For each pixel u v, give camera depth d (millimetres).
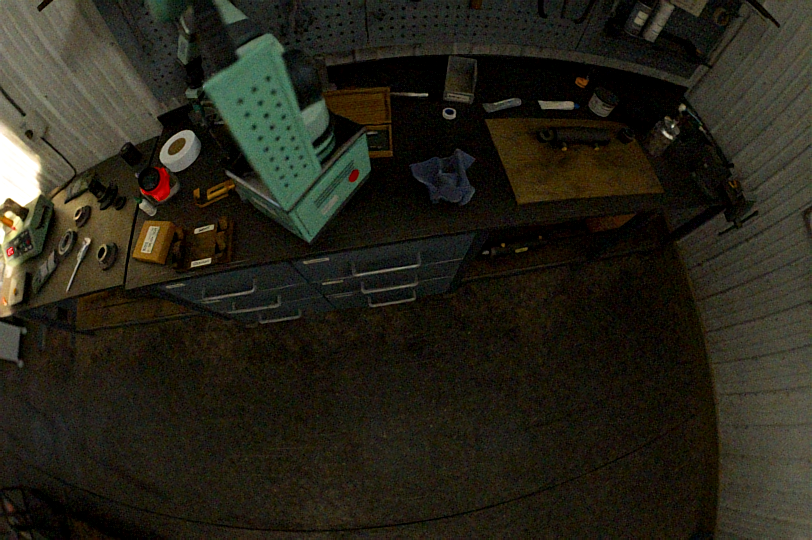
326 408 1463
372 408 1472
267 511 1247
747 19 554
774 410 835
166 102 894
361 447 1403
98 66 581
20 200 835
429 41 912
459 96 948
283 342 1565
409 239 797
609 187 862
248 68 291
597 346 1593
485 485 1345
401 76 1011
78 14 345
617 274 1743
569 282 1717
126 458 1239
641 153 929
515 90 1008
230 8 418
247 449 1361
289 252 773
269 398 1463
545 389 1515
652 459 1350
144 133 982
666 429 1410
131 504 1123
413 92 936
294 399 1469
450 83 998
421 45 978
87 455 1182
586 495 1303
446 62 1013
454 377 1534
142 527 1074
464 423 1456
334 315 1623
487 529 1256
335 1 702
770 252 933
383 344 1581
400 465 1378
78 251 799
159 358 1487
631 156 918
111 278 771
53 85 506
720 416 1265
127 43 546
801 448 554
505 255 1531
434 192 784
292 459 1362
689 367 1539
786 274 833
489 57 1004
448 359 1564
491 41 930
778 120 683
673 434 1395
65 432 1201
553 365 1558
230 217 805
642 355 1573
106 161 947
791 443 641
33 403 1207
